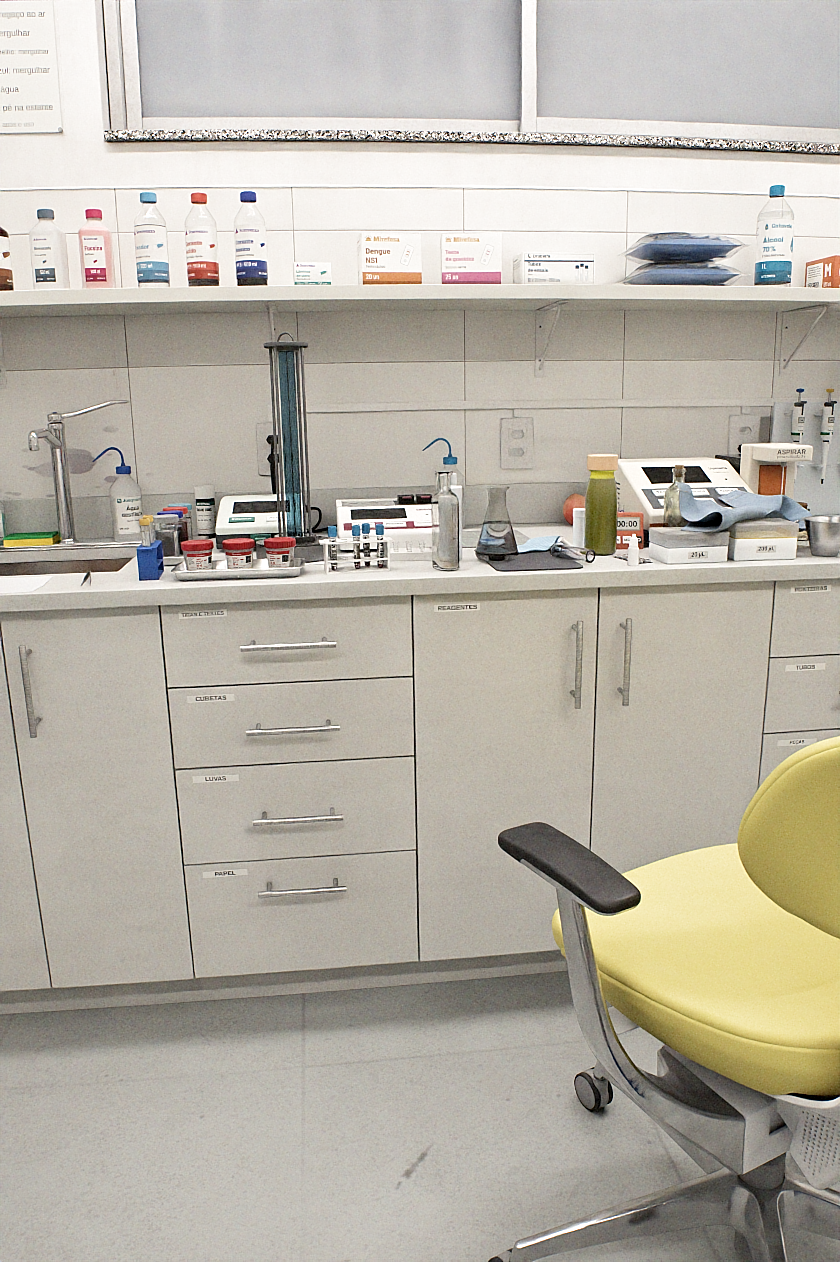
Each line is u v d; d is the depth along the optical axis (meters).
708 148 2.155
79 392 2.131
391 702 1.701
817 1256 1.270
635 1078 1.006
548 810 1.792
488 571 1.672
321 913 1.790
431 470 2.271
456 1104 1.592
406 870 1.789
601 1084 1.542
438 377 2.218
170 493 2.212
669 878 1.336
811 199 2.215
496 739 1.743
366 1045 1.748
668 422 2.310
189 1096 1.617
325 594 1.607
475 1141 1.508
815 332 2.297
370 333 2.175
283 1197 1.401
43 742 1.643
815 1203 1.190
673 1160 1.456
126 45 2.067
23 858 1.692
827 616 1.762
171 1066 1.694
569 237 2.173
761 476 1.995
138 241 1.886
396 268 2.026
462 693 1.713
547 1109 1.575
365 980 1.918
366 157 2.080
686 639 1.739
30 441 1.874
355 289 1.913
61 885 1.714
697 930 1.177
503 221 2.147
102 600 1.565
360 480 2.257
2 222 2.022
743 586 1.726
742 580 1.691
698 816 1.835
